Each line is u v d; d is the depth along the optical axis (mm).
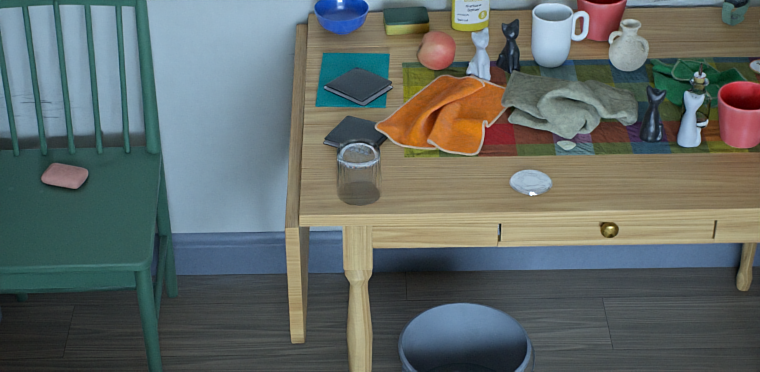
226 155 3648
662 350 3581
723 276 3803
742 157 2916
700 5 3422
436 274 3825
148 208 3295
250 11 3423
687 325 3653
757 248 3801
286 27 3448
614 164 2903
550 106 2965
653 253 3808
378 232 2884
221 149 3638
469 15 3299
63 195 3339
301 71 3251
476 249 3797
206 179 3688
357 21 3283
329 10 3364
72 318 3707
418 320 3312
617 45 3157
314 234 3774
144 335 3269
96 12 3422
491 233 2888
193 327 3673
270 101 3561
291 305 2906
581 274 3817
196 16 3430
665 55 3230
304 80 3221
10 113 3421
